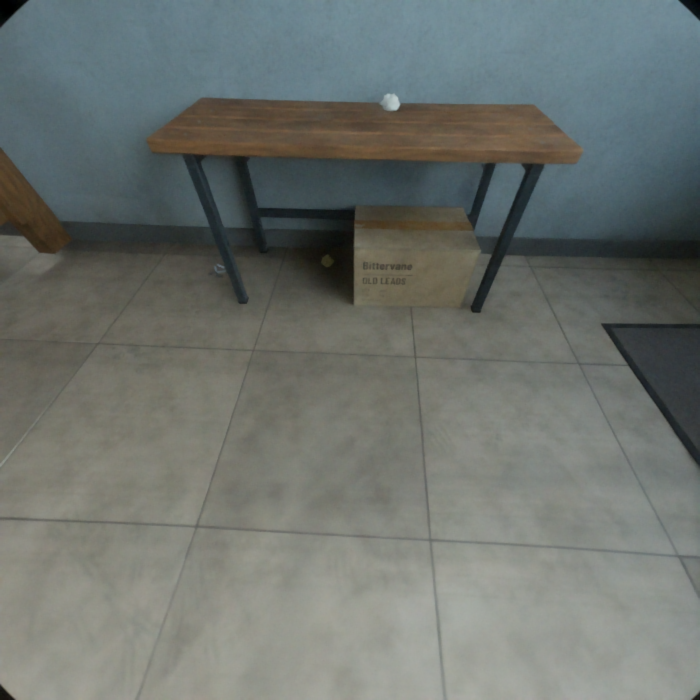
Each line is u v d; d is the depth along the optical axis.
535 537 0.588
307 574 0.550
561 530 0.595
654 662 0.485
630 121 0.851
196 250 1.176
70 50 0.797
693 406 0.761
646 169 0.938
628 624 0.513
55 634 0.502
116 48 0.789
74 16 0.748
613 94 0.809
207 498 0.628
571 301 1.009
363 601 0.527
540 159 0.624
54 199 1.104
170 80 0.829
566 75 0.784
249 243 1.185
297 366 0.838
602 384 0.808
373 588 0.538
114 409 0.754
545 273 1.102
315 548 0.575
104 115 0.899
